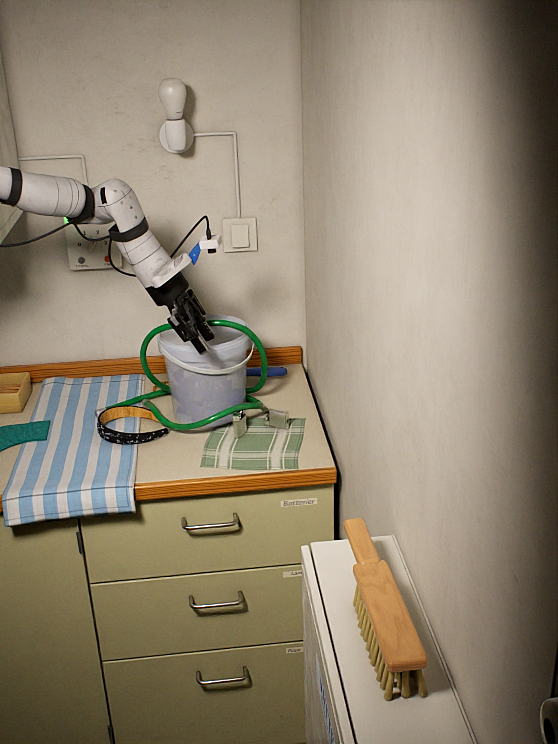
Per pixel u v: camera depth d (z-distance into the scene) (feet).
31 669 5.914
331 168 5.053
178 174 6.274
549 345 2.042
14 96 5.917
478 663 2.817
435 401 3.111
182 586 5.765
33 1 5.681
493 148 2.322
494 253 2.375
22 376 6.577
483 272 2.479
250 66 6.015
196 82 6.018
